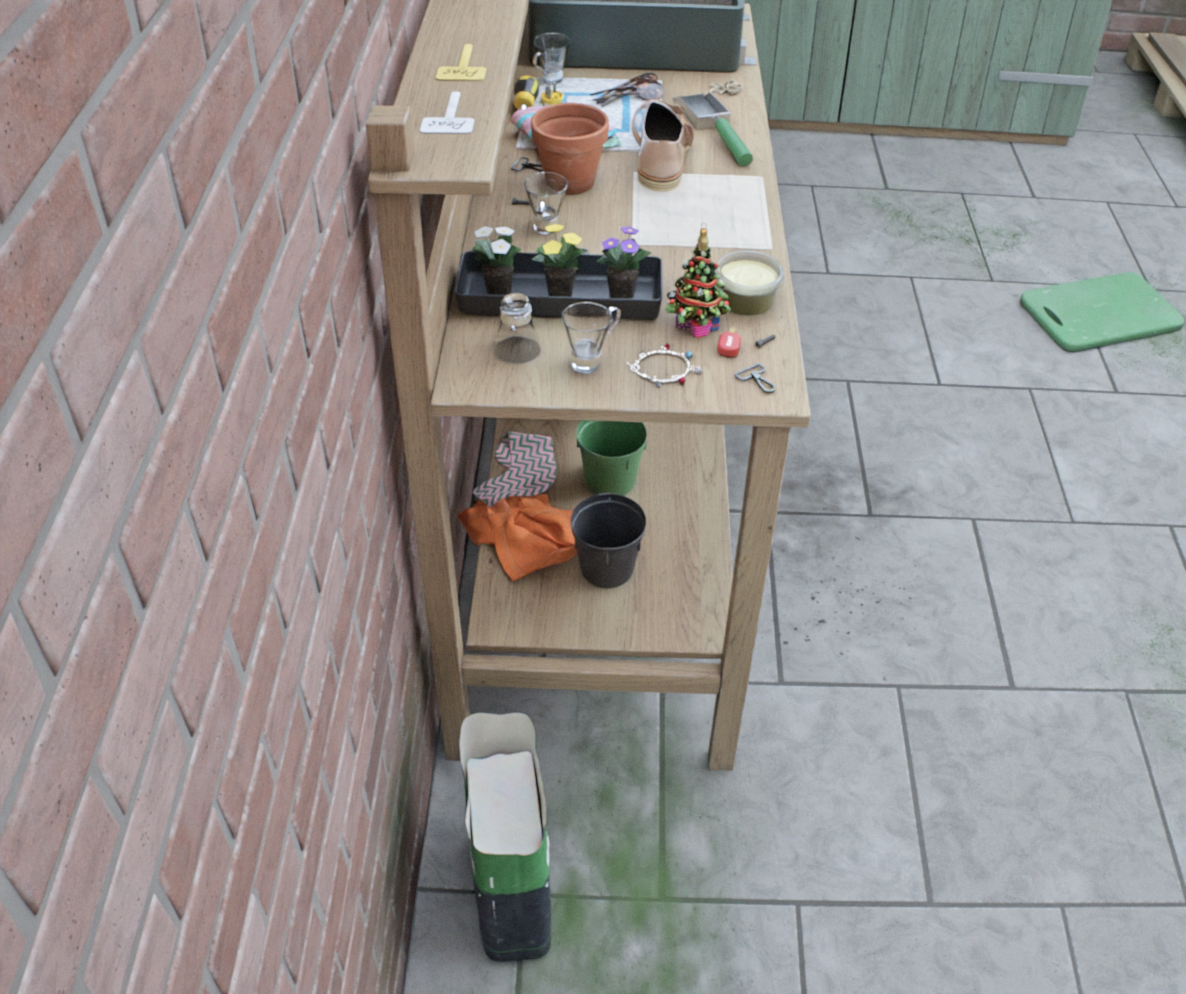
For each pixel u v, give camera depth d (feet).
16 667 2.059
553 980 6.337
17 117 1.971
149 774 2.704
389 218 4.676
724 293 5.605
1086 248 11.284
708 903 6.666
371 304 5.017
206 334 3.024
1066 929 6.536
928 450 9.263
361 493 4.969
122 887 2.544
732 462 9.144
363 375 4.918
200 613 3.020
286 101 3.616
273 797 3.767
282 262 3.670
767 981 6.339
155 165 2.614
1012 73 12.066
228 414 3.199
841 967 6.396
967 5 11.604
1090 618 8.104
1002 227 11.499
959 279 10.876
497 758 6.348
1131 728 7.471
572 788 7.170
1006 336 10.286
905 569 8.407
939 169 12.246
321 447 4.289
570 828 6.982
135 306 2.531
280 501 3.760
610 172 6.619
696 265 5.392
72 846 2.289
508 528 7.211
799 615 8.117
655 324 5.660
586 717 7.526
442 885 6.716
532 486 7.573
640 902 6.655
